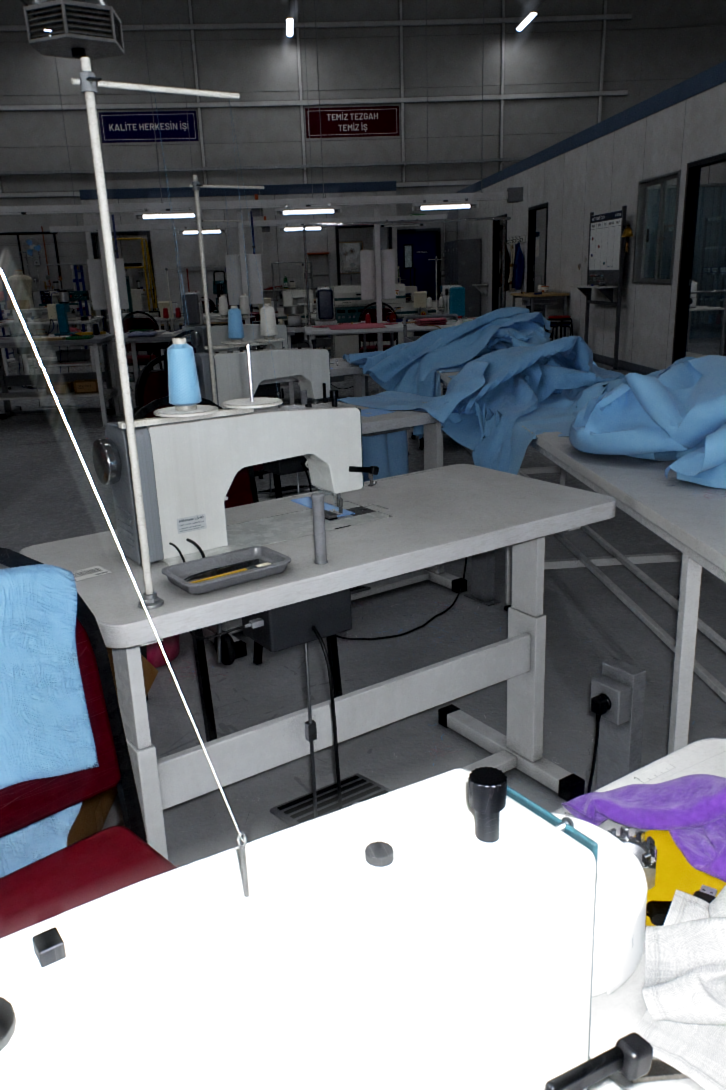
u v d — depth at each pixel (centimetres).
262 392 474.3
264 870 41.0
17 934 37.1
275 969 35.0
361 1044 37.2
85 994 33.9
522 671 219.7
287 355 320.0
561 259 1302.4
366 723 194.1
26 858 139.1
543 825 45.0
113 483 162.8
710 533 172.2
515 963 42.1
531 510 193.2
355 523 188.4
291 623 162.4
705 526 176.8
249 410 148.5
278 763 182.8
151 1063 31.1
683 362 244.1
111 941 36.5
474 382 329.7
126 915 37.9
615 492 211.3
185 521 169.6
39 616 126.6
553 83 1998.2
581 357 339.0
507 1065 43.6
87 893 119.7
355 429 187.1
